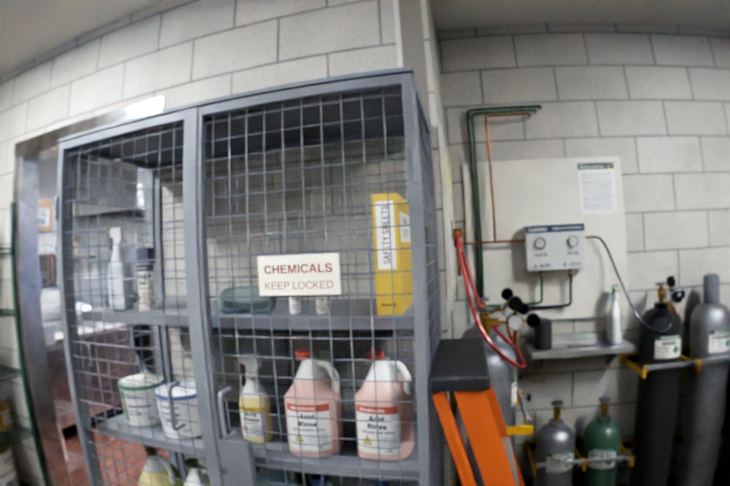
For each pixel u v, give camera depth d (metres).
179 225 1.623
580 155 2.057
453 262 1.703
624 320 2.001
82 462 2.524
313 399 0.987
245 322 1.086
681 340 1.749
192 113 1.044
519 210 2.104
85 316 1.215
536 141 2.105
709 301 1.751
